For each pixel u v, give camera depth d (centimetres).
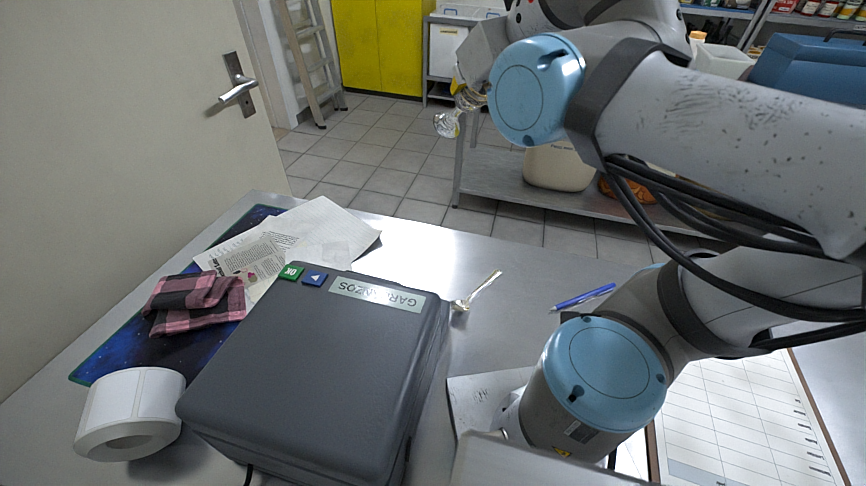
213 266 60.8
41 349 58.6
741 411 45.7
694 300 28.1
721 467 40.8
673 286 29.0
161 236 74.7
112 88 59.9
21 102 49.6
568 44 19.0
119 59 59.9
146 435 39.0
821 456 42.0
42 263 56.1
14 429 41.1
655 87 17.4
